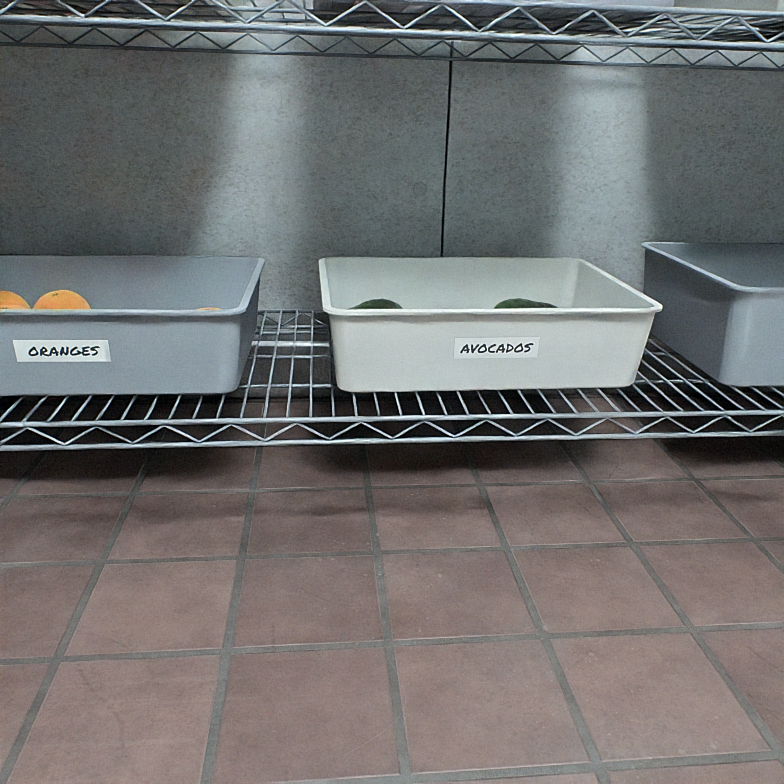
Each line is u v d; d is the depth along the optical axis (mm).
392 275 1100
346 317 823
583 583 804
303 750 590
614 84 1151
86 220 1148
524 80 1136
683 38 988
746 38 910
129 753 583
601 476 1036
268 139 1131
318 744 596
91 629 715
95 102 1089
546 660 692
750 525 925
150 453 1066
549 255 1242
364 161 1157
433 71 1119
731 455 1109
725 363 915
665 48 1139
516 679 668
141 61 1075
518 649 705
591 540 884
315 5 769
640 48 1136
